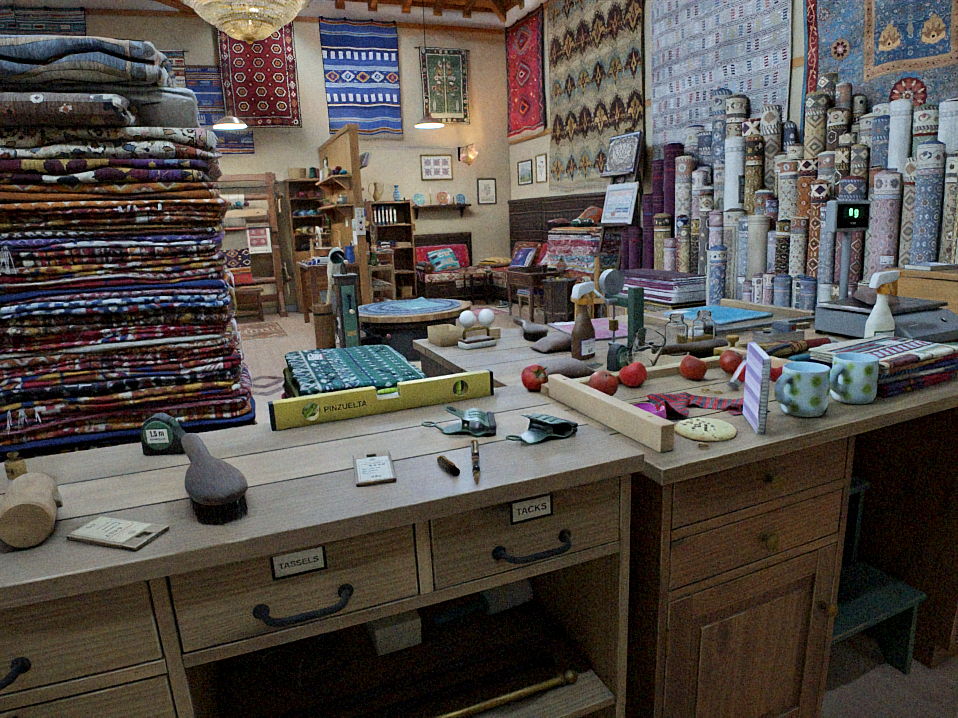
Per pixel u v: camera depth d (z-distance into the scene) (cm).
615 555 101.0
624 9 668.0
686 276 475.6
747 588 115.8
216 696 105.9
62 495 88.1
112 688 72.9
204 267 162.3
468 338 208.1
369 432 110.8
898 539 163.9
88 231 150.2
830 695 152.5
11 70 137.6
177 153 155.1
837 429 114.4
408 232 934.6
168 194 154.3
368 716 101.4
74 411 152.9
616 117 712.0
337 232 811.4
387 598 85.1
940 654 158.2
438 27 908.2
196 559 72.6
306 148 871.5
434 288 907.8
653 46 636.8
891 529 165.7
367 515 80.0
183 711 76.7
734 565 113.2
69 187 145.0
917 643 161.0
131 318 154.6
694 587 110.1
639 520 110.1
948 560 151.3
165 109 171.8
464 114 943.0
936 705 145.6
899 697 149.5
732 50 540.1
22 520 71.7
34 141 142.6
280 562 78.2
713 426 112.2
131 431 159.3
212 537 74.9
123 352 156.0
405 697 107.8
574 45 768.4
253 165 848.9
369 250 804.0
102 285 152.1
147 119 182.1
